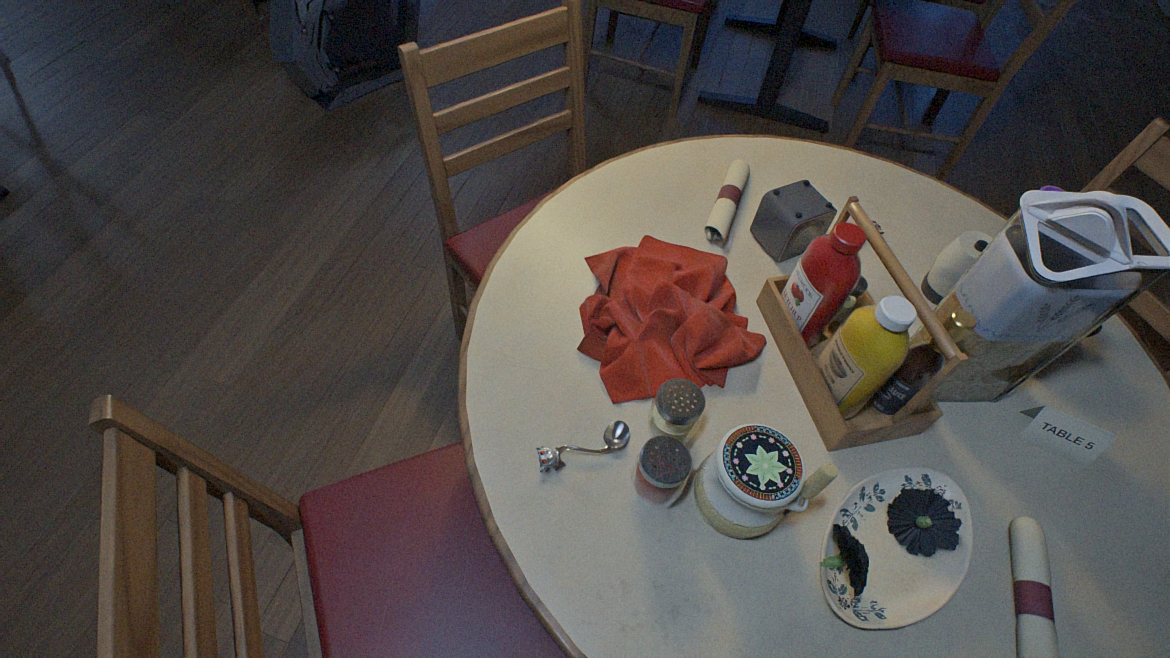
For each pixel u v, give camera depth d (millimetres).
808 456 756
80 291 1763
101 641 516
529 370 806
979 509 727
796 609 648
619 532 687
